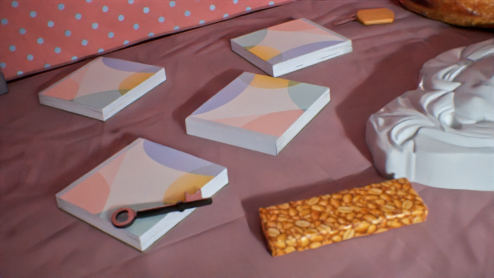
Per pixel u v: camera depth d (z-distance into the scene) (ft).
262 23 2.722
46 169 1.892
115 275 1.455
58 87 2.277
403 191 1.530
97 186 1.691
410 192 1.524
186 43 2.622
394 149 1.628
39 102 2.303
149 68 2.311
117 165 1.771
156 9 2.669
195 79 2.313
